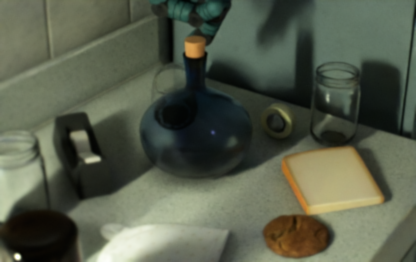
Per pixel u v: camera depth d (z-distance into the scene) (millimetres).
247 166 1137
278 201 1056
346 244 971
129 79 1391
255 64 1424
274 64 1401
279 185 1093
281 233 974
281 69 1397
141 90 1357
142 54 1413
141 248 927
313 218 1011
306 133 1237
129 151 1162
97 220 995
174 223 998
